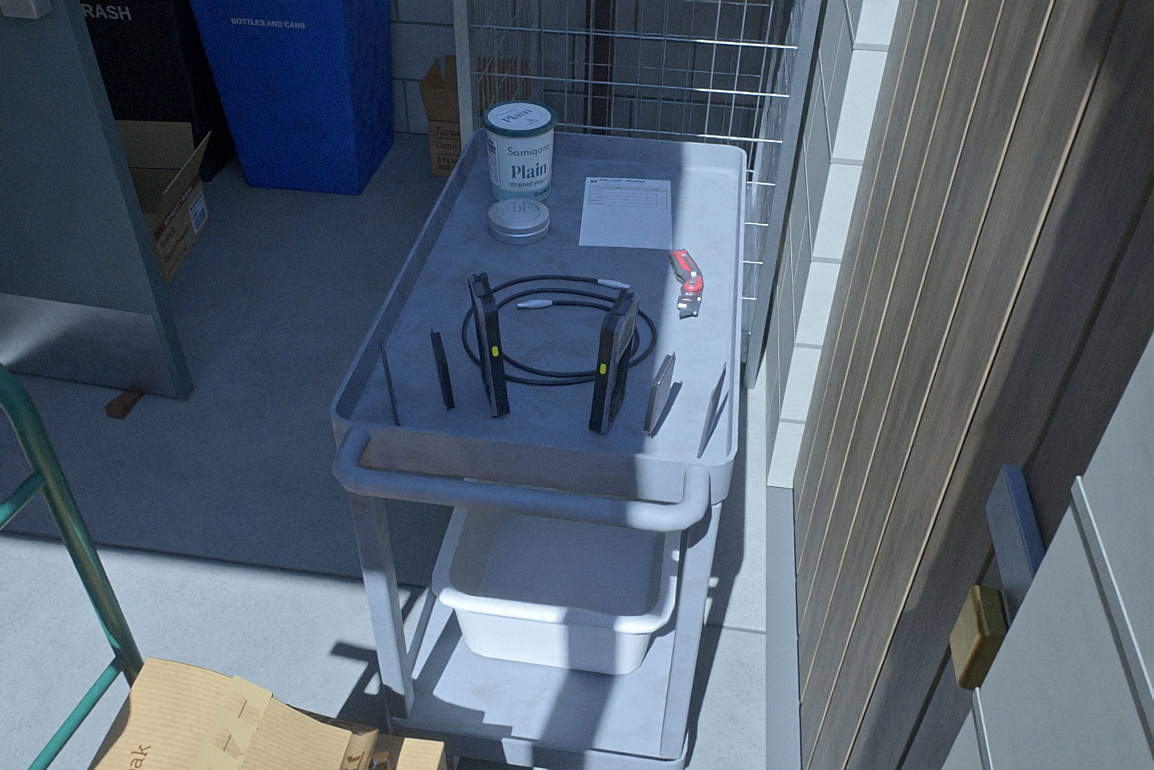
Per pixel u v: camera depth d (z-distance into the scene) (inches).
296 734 41.95
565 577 69.60
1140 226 24.05
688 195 63.37
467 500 40.50
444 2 128.49
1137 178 24.50
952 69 44.49
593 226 60.17
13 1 69.58
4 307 92.19
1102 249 26.13
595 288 55.04
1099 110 27.33
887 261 54.48
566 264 56.90
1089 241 27.04
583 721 61.11
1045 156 31.23
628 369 49.51
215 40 114.87
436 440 43.24
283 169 125.59
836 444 64.73
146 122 115.58
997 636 27.90
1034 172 32.09
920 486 42.19
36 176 81.59
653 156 66.06
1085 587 20.36
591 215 61.20
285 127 121.36
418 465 44.40
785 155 81.96
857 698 50.08
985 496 33.49
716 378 49.05
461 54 80.74
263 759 40.25
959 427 37.40
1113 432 19.84
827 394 70.90
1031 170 32.41
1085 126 28.21
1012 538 28.81
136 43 116.70
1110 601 19.09
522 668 63.99
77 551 38.97
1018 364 31.64
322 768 40.86
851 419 60.26
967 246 38.97
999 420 32.90
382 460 44.56
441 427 45.99
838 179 68.28
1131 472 18.88
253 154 124.75
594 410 44.61
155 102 121.79
